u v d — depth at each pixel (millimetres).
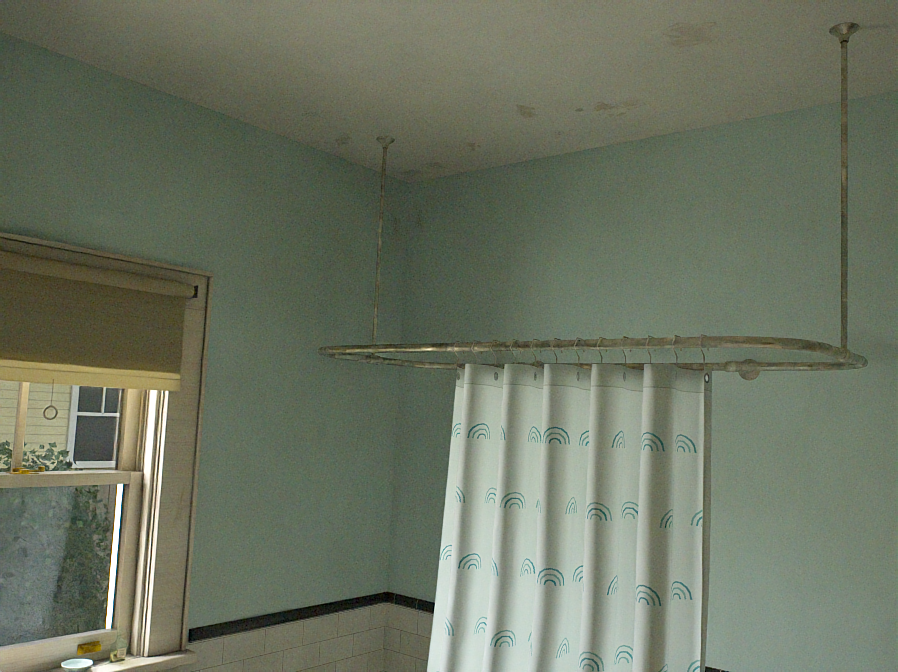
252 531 2539
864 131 2125
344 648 2823
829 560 2071
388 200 3046
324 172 2804
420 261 3060
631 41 1892
